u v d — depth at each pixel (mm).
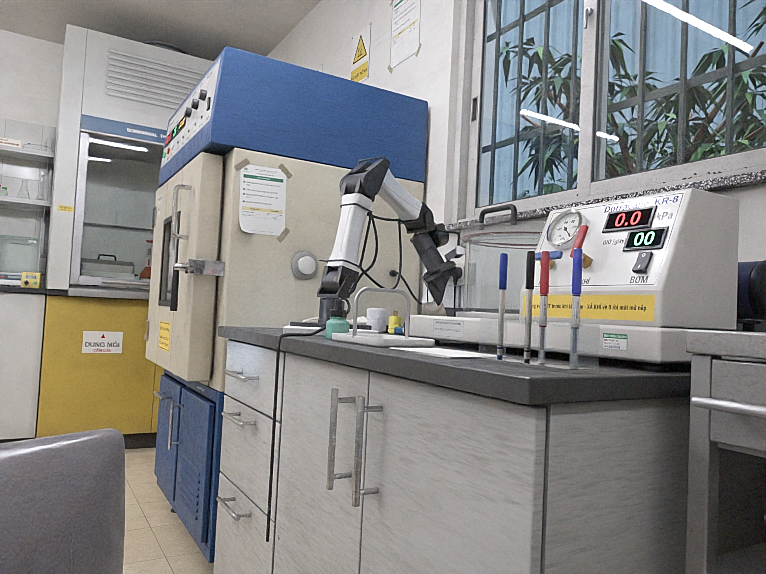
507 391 659
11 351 3110
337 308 1252
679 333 793
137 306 3382
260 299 1821
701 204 839
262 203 1825
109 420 3302
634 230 874
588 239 947
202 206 1802
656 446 757
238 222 1788
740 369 647
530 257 797
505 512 685
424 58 2228
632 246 862
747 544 864
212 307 1815
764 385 625
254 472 1428
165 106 3396
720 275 862
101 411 3282
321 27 3103
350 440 1020
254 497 1417
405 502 863
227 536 1579
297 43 3391
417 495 838
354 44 2744
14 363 3117
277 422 1325
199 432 1848
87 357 3249
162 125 3394
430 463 817
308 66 3224
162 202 2317
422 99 2221
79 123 3176
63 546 512
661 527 761
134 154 4018
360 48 2688
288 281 1868
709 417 678
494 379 679
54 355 3168
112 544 579
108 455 599
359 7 2731
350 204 1500
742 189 1186
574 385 667
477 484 730
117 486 601
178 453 2078
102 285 3246
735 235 883
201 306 1798
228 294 1770
